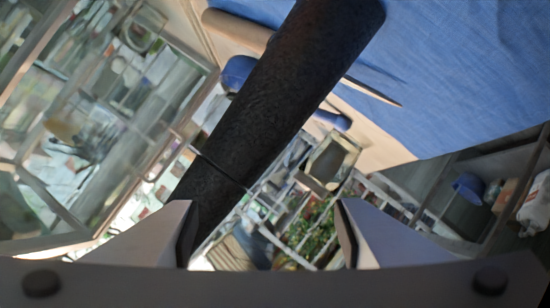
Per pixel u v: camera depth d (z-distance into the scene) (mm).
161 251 109
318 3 264
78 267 69
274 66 267
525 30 169
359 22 259
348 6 257
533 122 221
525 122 229
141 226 129
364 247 105
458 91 278
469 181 2096
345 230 123
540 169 1418
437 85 297
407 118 402
